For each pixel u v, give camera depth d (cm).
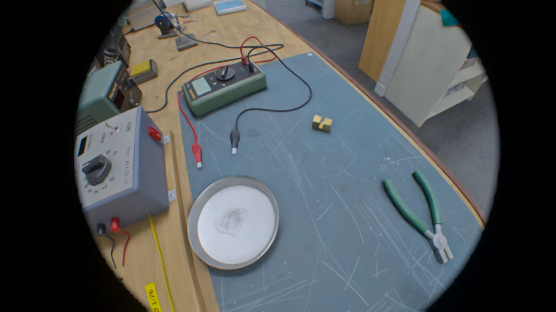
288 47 49.4
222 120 33.9
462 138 134.3
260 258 20.9
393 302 17.4
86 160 19.7
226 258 20.6
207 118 34.4
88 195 16.9
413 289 17.9
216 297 18.6
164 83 42.6
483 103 158.8
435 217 21.6
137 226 21.7
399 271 19.3
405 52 126.8
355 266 20.0
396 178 26.0
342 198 24.7
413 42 117.5
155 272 18.6
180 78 43.3
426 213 22.8
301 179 26.6
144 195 18.7
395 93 150.9
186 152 30.1
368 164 27.5
